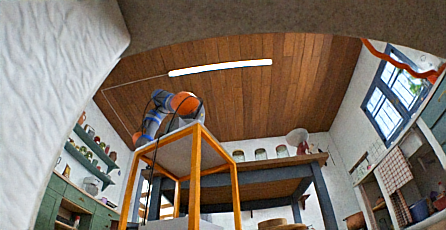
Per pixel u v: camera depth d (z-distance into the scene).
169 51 2.203
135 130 3.436
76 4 0.101
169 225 0.601
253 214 2.790
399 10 0.140
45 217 1.223
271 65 2.388
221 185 1.121
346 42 1.955
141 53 2.187
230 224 2.746
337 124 3.158
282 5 0.181
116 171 3.332
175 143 0.836
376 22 0.170
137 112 3.058
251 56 2.295
